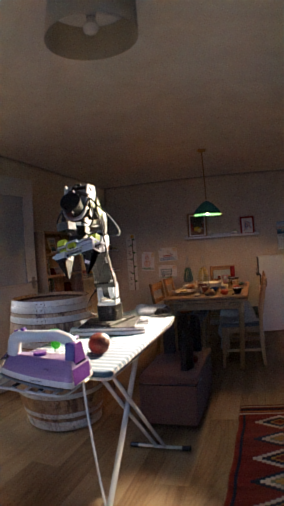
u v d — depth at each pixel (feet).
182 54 5.755
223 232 17.549
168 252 18.413
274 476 4.954
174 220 18.258
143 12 4.371
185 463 5.853
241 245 17.309
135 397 9.370
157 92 7.463
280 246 16.718
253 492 4.621
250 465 5.449
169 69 6.354
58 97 7.207
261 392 8.791
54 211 14.288
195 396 7.191
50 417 7.300
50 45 3.724
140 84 6.987
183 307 11.140
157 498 4.814
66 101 7.488
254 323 10.845
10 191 10.683
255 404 8.104
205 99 7.964
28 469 5.675
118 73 6.392
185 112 8.817
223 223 17.531
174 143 11.678
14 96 6.772
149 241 18.691
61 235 14.171
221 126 10.038
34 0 3.728
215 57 5.870
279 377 9.659
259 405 7.972
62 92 6.978
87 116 8.595
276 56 5.697
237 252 17.382
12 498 4.672
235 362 11.615
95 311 17.369
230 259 17.498
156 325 4.995
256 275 17.141
